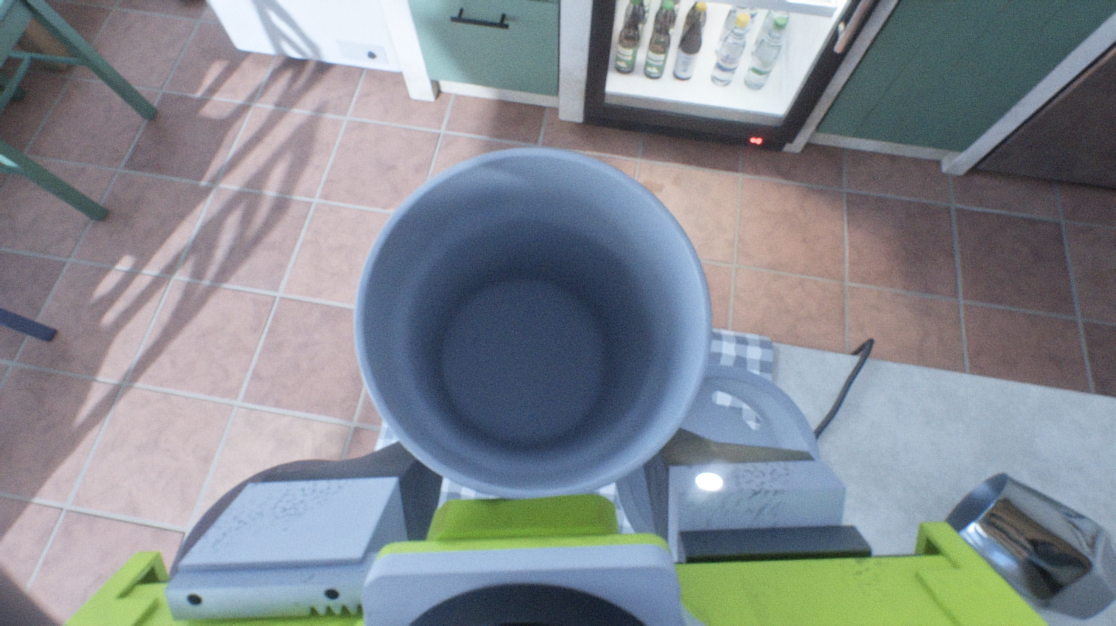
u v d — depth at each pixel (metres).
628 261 0.150
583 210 0.145
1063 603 0.400
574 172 0.128
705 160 1.728
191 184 1.697
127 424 1.436
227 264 1.600
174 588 0.110
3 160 1.395
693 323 0.124
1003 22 1.241
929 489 0.494
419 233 0.132
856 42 1.352
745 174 1.710
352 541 0.118
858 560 0.120
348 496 0.133
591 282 0.186
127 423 1.437
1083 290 1.568
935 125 1.536
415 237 0.132
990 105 1.446
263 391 1.466
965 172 1.711
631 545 0.098
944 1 1.221
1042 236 1.631
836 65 1.343
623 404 0.158
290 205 1.670
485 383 0.211
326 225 1.645
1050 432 0.512
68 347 1.510
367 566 0.113
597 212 0.143
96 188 1.691
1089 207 1.666
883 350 1.505
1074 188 1.690
